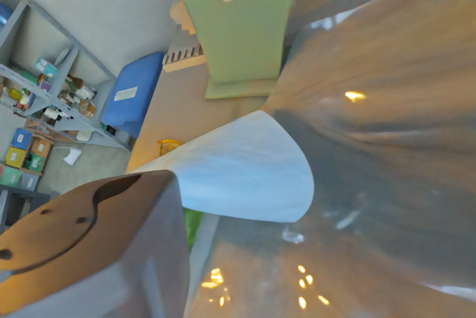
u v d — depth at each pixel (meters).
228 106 0.192
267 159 0.099
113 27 0.687
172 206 0.063
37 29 0.841
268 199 0.094
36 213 0.071
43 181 2.680
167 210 0.057
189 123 0.229
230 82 0.188
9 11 0.638
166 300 0.050
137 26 0.639
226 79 0.186
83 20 0.697
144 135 0.289
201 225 0.180
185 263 0.077
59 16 0.708
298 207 0.087
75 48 0.854
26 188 2.670
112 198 0.063
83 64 1.061
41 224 0.057
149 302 0.050
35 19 0.764
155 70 0.677
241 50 0.140
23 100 1.353
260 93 0.161
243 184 0.100
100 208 0.057
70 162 2.017
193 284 0.165
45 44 0.963
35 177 2.734
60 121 1.628
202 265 0.165
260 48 0.128
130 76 0.792
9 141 2.676
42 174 2.800
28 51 1.094
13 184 2.513
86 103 1.101
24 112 1.488
